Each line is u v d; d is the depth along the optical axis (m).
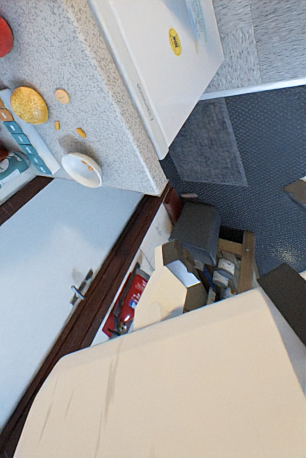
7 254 0.792
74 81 0.259
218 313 0.060
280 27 0.770
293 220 1.259
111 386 0.061
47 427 0.063
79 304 1.020
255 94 0.950
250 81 0.929
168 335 0.063
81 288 1.039
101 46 0.237
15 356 0.782
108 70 0.243
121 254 1.198
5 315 0.768
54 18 0.217
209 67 0.670
